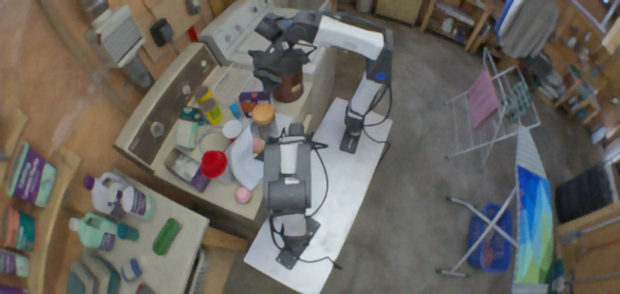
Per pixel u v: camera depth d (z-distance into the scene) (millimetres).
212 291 1213
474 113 1618
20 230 214
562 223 1536
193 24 1055
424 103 2174
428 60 2510
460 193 1755
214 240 1006
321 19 479
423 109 2138
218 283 1240
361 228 1639
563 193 1553
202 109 837
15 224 196
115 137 777
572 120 2385
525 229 752
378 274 1491
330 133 922
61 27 302
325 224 768
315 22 469
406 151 1921
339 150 889
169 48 942
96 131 653
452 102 2210
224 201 783
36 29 194
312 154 880
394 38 2676
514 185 1785
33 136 328
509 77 2585
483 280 1411
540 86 2354
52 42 293
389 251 1563
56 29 285
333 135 918
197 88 973
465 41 2635
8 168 215
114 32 489
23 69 206
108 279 591
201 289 1183
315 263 711
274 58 573
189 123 823
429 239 1593
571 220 1383
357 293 1434
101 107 647
